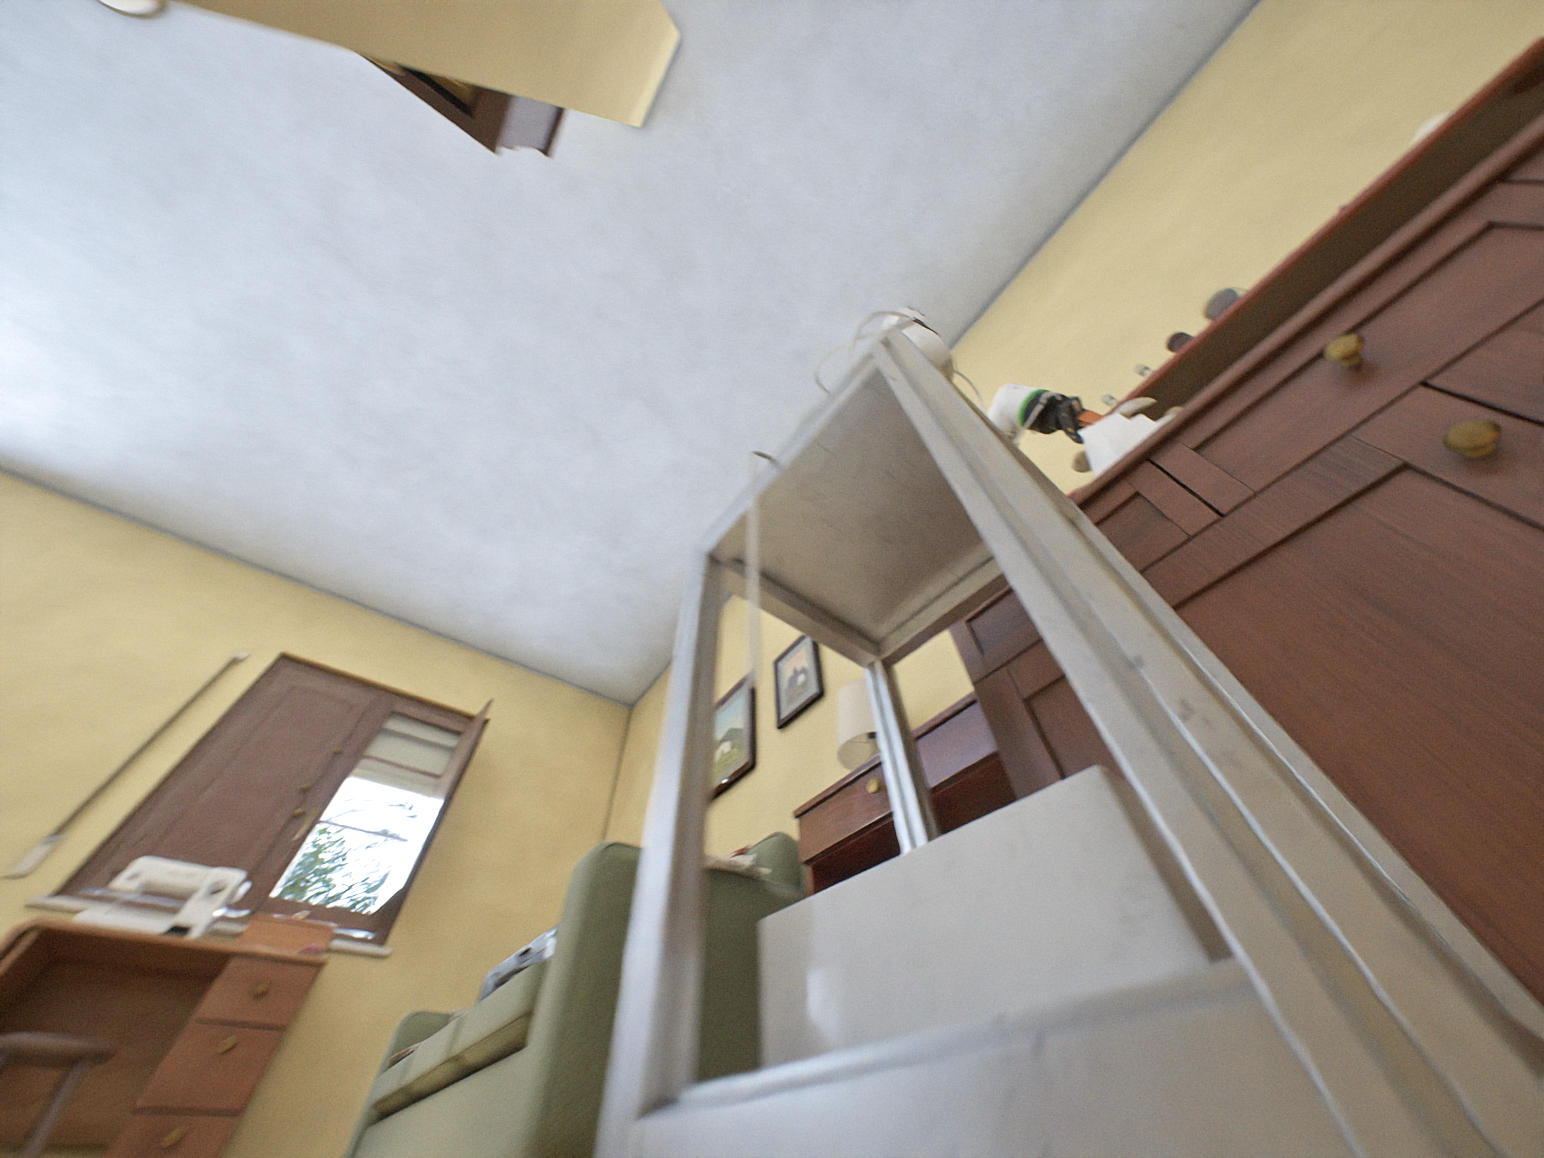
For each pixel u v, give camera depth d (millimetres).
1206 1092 146
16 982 1741
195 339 2402
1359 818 395
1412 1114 120
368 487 2904
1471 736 442
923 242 2211
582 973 878
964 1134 185
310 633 3166
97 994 1914
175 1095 1654
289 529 3070
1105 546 675
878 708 859
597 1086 791
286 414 2633
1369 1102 125
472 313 2354
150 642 2693
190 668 2720
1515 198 574
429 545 3161
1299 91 1474
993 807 1059
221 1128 1664
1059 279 2018
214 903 2065
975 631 949
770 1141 241
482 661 3706
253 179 2038
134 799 2308
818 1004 341
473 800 3096
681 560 3268
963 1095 191
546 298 2321
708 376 2550
